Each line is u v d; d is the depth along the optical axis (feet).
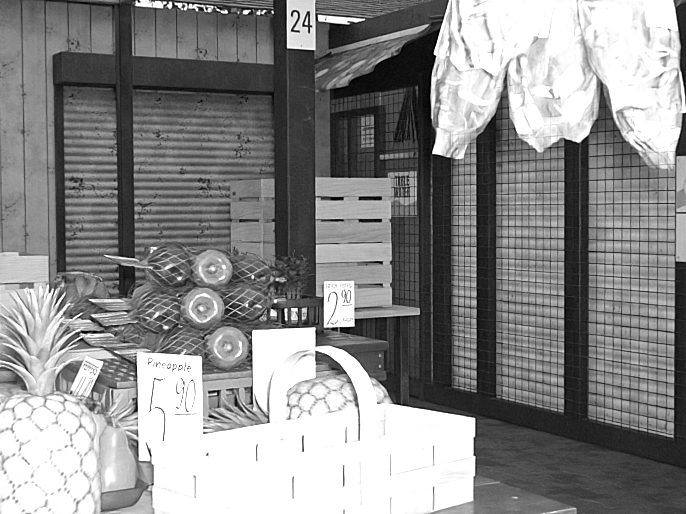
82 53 24.040
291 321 10.533
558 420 20.647
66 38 24.524
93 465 3.871
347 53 26.171
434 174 23.886
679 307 17.987
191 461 3.911
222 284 6.401
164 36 25.598
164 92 25.642
